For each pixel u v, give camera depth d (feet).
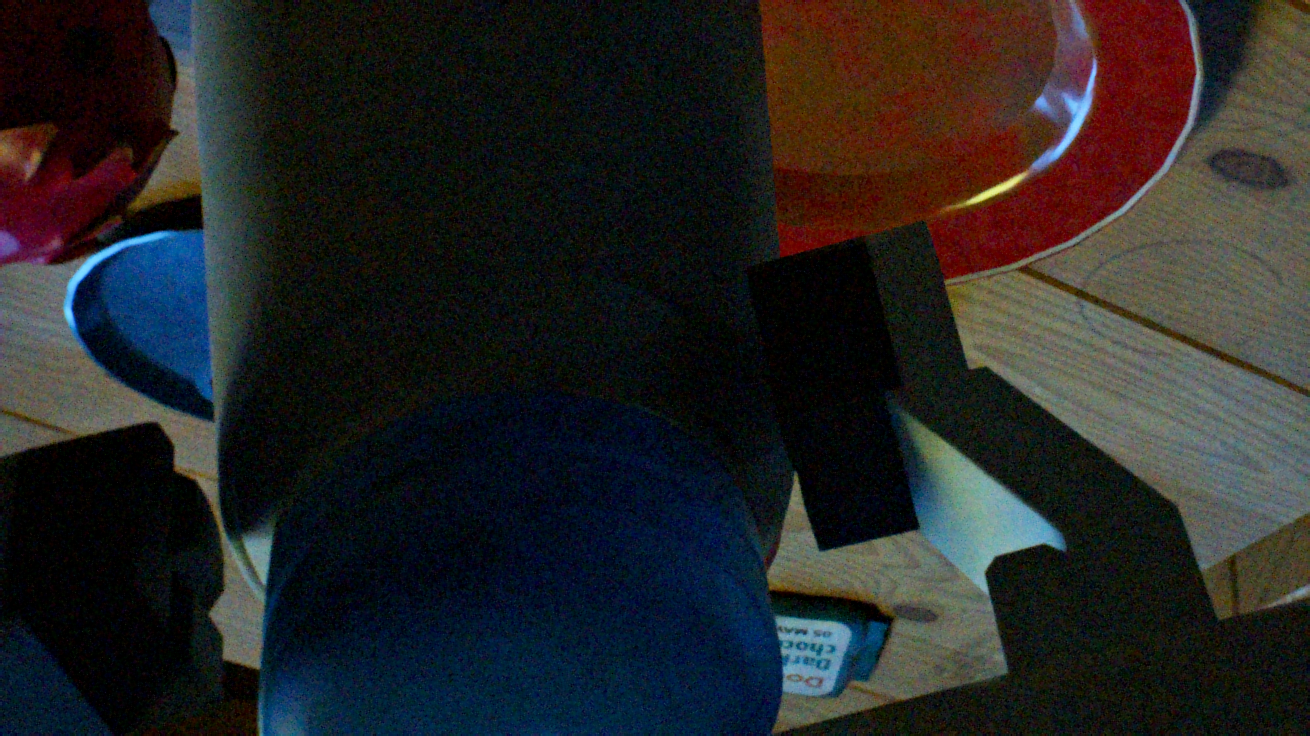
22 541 0.565
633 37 0.691
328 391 0.593
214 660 0.596
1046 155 2.294
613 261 0.600
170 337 2.681
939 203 2.370
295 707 0.541
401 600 0.529
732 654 0.554
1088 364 2.677
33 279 2.633
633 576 0.537
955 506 0.558
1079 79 2.211
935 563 3.078
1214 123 2.316
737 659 0.556
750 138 0.716
